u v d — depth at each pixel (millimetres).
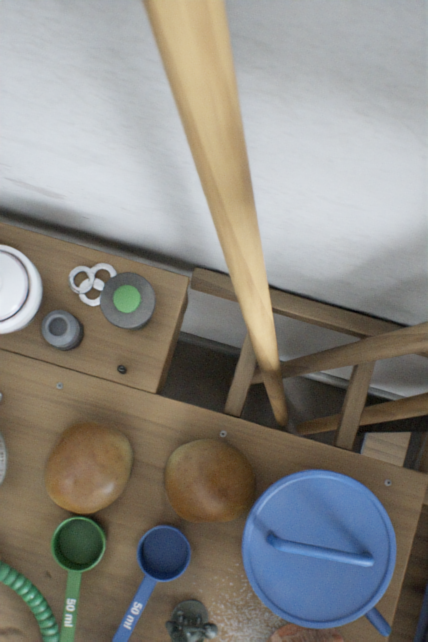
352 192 599
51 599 943
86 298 978
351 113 470
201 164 377
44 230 1088
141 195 776
